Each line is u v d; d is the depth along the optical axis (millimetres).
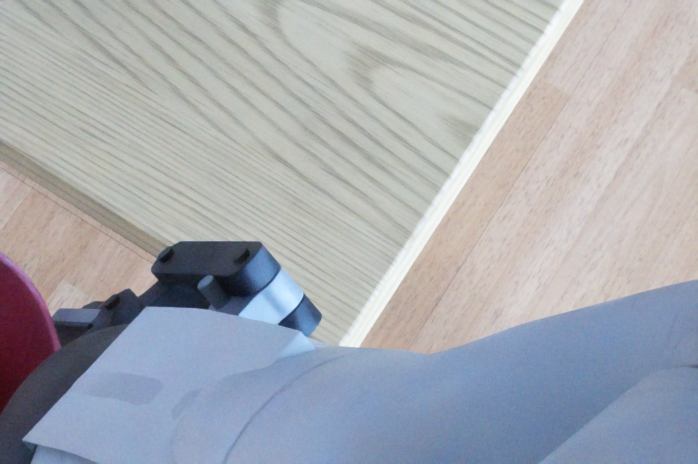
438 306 1413
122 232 676
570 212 1435
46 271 1433
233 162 665
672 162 1447
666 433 219
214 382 329
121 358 364
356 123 668
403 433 281
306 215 657
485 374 282
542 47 679
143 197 661
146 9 687
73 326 502
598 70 1476
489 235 1431
